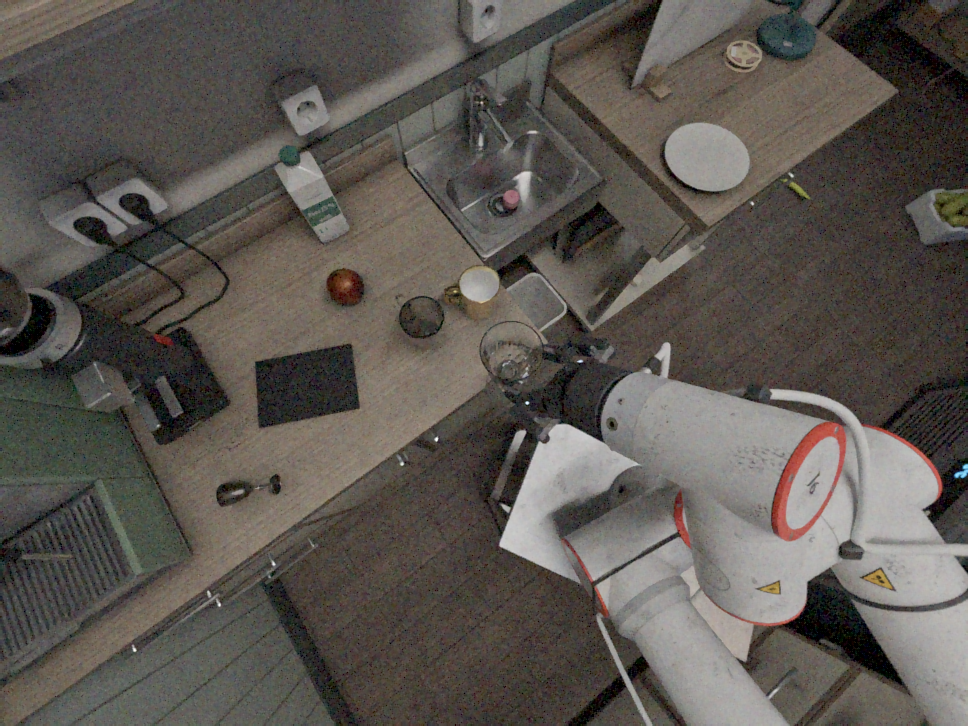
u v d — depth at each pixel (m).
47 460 0.540
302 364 0.762
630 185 0.977
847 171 1.990
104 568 0.571
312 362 0.763
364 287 0.813
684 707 0.413
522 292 1.517
